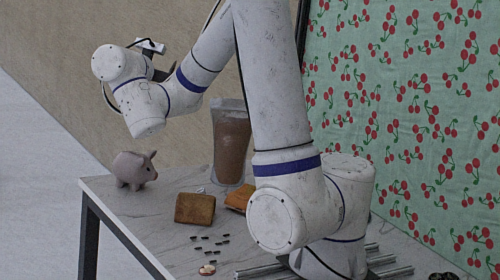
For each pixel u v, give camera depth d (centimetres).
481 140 217.5
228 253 219.5
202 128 379.3
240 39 188.3
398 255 230.6
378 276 211.6
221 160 259.5
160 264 209.9
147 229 227.1
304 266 205.4
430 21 230.1
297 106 187.9
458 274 224.0
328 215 191.0
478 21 215.6
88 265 260.7
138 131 218.7
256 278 208.5
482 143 217.3
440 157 230.5
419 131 236.8
